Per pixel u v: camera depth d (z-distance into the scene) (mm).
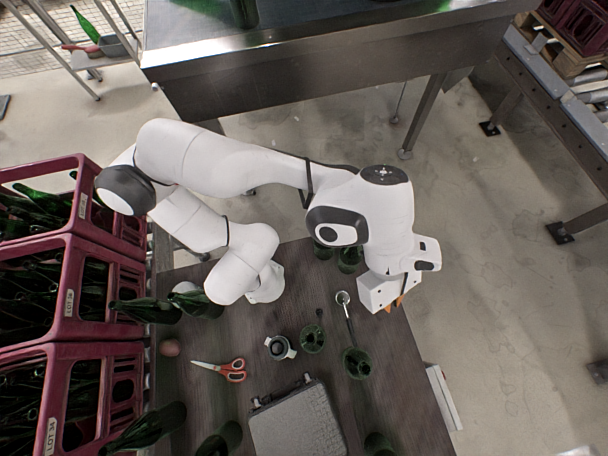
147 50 858
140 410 870
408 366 911
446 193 1911
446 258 1717
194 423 866
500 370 1453
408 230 405
